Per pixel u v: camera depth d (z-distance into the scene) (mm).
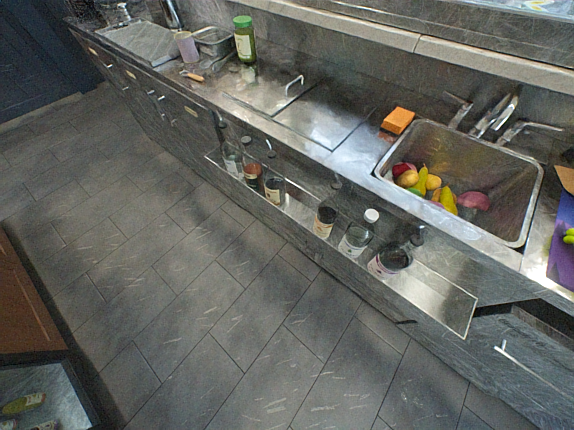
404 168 810
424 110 739
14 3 1847
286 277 1326
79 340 1168
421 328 952
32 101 2275
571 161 601
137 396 1039
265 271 1348
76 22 1230
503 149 633
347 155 631
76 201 1666
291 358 1107
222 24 1185
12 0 1833
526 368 592
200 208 1611
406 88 814
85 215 1596
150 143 2010
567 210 517
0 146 2020
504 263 453
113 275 1353
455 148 706
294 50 1002
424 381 1049
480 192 750
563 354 523
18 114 2250
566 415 688
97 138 2060
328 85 822
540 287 435
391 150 640
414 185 780
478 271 536
